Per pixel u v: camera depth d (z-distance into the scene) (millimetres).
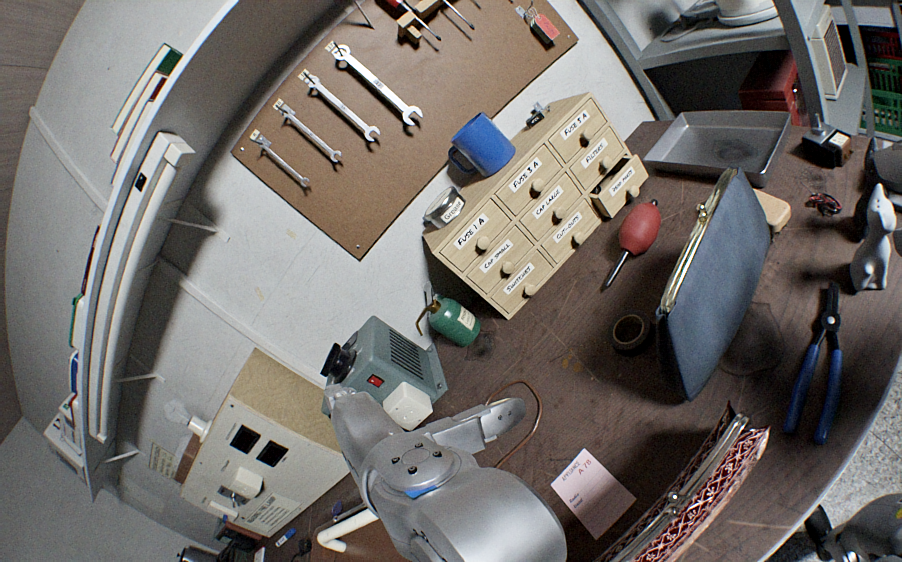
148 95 237
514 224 507
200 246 530
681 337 210
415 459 134
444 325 589
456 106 552
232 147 479
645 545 134
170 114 275
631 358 345
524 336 518
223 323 607
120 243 304
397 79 505
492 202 483
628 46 527
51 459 458
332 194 562
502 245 516
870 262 123
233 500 571
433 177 612
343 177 555
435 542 82
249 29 291
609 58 582
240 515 626
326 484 630
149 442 660
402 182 587
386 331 635
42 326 396
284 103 468
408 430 583
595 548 227
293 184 533
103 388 376
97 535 461
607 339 390
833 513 295
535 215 509
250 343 643
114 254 305
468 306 720
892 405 275
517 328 545
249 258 573
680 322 206
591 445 312
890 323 104
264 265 588
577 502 276
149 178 291
